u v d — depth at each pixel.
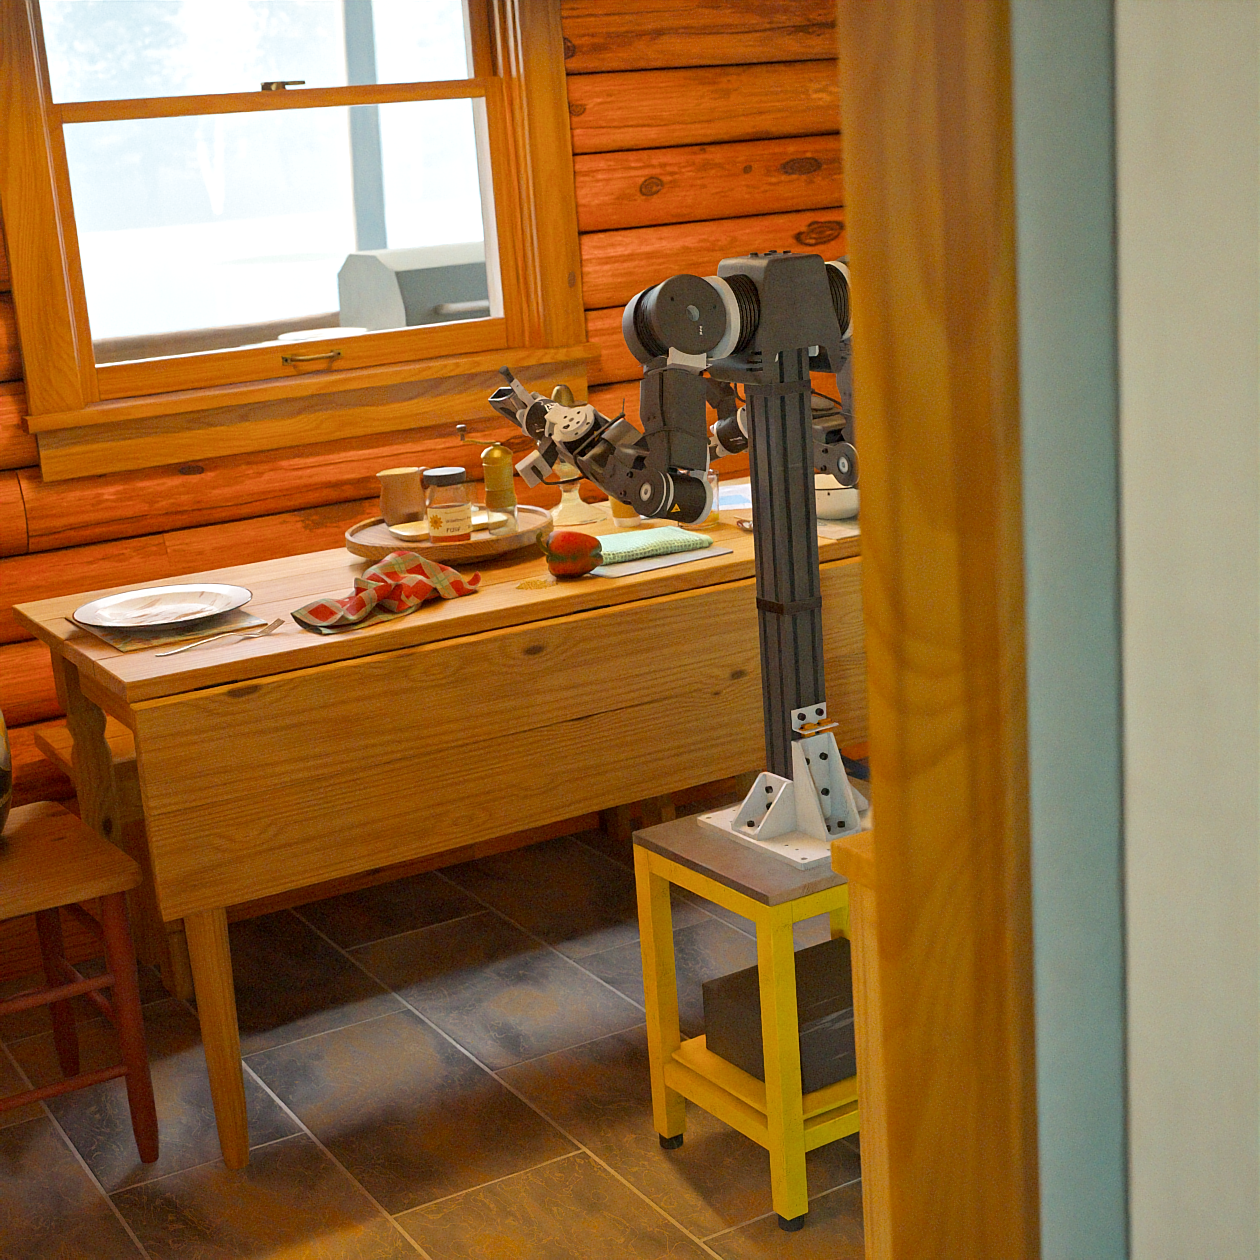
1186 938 1.070
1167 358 1.005
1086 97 1.062
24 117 3.385
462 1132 2.965
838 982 2.781
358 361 3.836
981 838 1.143
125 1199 2.845
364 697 2.800
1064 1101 1.187
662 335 2.444
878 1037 1.698
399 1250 2.662
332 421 3.759
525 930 3.701
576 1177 2.814
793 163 4.186
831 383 4.341
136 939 3.678
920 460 1.127
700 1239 2.637
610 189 3.982
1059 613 1.117
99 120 3.517
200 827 2.712
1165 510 1.025
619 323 4.063
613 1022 3.292
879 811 1.226
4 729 2.976
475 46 3.884
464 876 3.989
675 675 3.052
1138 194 1.001
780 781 2.707
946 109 1.054
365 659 2.802
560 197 3.910
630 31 3.950
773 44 4.121
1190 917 1.064
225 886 2.746
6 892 2.785
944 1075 1.218
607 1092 3.055
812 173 4.213
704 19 4.026
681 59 4.031
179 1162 2.938
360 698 2.797
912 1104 1.254
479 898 3.869
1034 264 1.064
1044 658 1.117
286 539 3.782
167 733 2.666
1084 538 1.116
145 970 3.643
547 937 3.658
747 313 2.500
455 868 4.037
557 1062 3.165
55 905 2.785
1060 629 1.119
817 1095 2.680
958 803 1.155
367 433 3.798
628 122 3.980
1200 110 0.956
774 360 2.526
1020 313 1.068
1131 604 1.059
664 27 3.985
